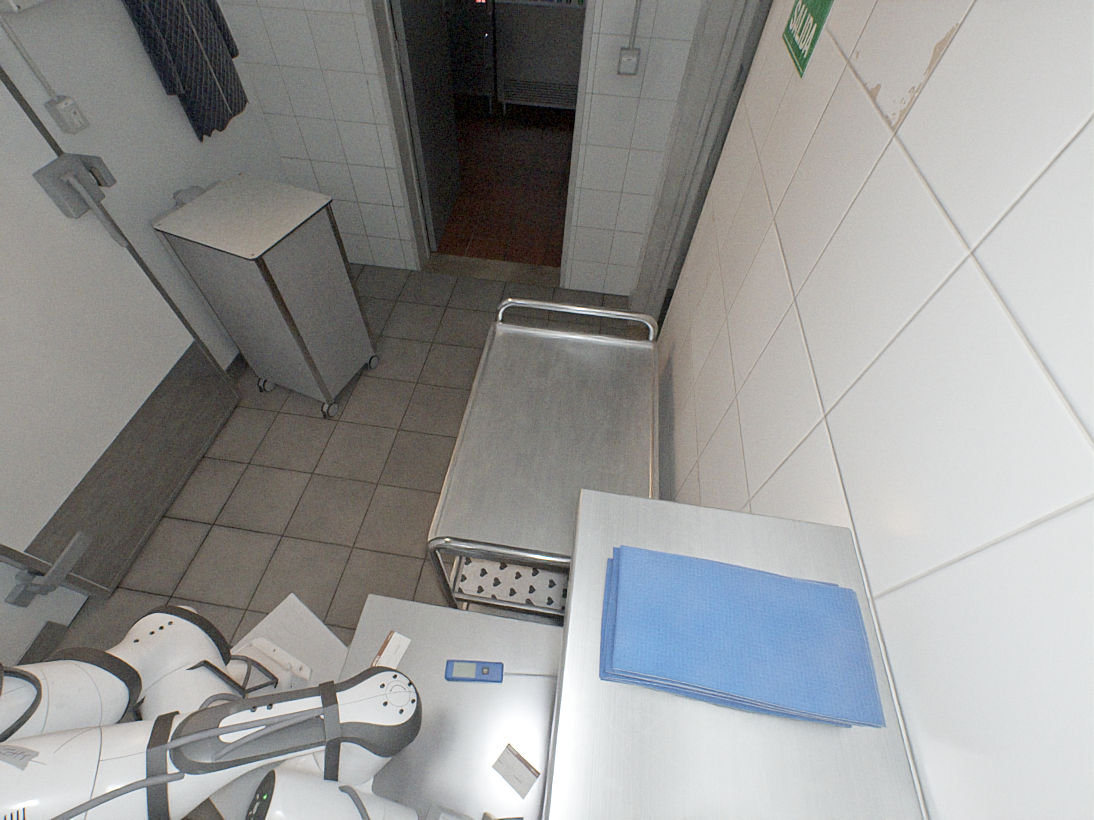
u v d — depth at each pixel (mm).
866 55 547
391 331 2632
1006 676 285
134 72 1665
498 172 3673
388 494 2052
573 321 2714
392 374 2450
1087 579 250
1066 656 255
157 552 1881
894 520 396
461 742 803
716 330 974
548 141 3992
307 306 1872
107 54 1568
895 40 494
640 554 392
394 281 2883
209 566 1853
